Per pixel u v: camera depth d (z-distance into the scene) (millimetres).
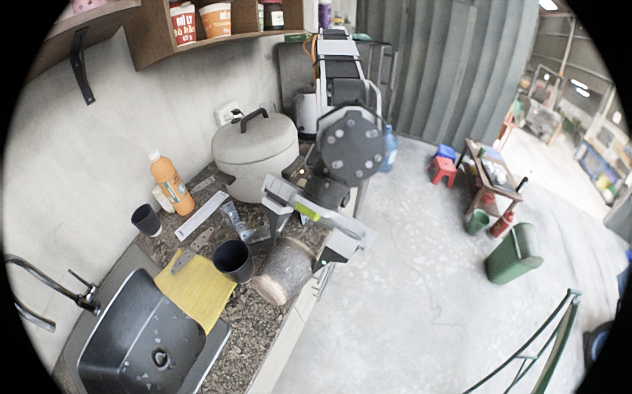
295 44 775
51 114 156
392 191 1827
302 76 894
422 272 1256
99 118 295
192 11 275
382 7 1488
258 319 368
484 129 1935
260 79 871
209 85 619
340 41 290
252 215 567
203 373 270
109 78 275
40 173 164
